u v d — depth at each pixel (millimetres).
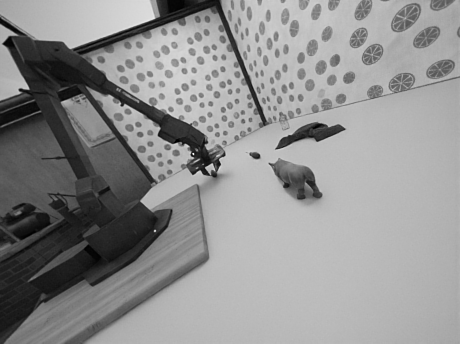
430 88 392
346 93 616
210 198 412
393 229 141
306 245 166
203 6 1001
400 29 411
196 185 538
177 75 1064
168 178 1143
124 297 201
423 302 96
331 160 300
